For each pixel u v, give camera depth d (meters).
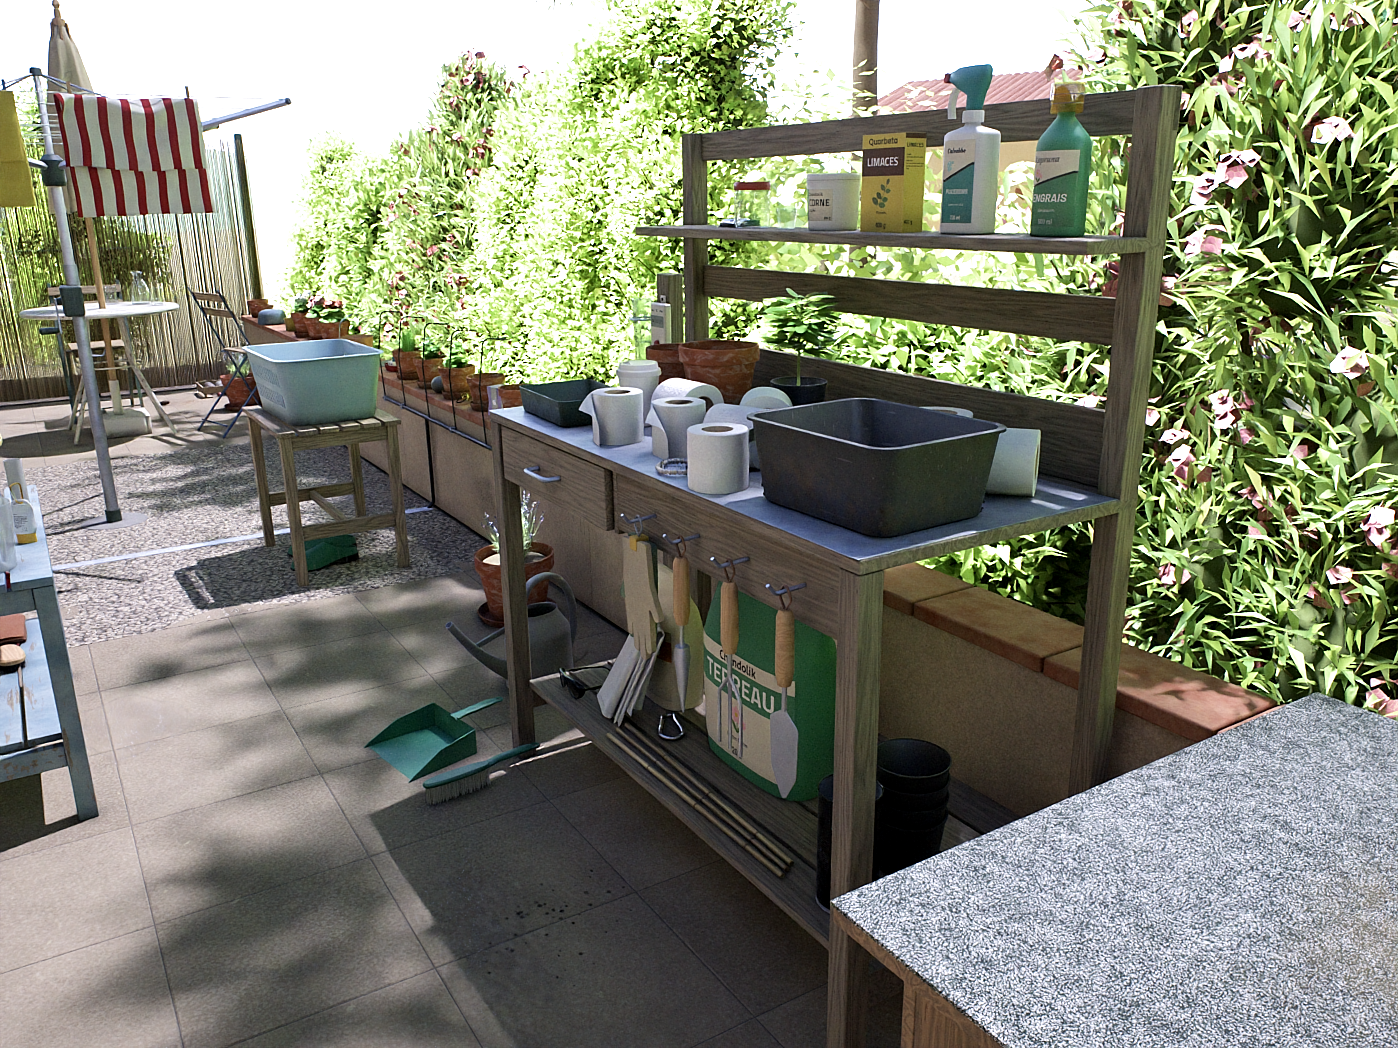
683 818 2.001
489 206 4.991
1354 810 1.202
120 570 3.995
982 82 1.660
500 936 1.983
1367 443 1.939
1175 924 1.020
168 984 1.876
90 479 5.324
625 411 2.026
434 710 2.771
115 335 7.551
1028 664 1.951
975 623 2.076
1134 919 1.028
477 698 2.931
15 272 7.717
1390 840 1.146
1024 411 1.804
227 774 2.559
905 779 1.731
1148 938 1.001
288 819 2.370
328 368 3.712
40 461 5.715
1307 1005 0.917
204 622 3.489
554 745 2.674
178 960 1.933
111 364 6.278
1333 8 1.873
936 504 1.491
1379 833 1.159
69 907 2.083
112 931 2.012
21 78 4.034
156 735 2.752
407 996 1.838
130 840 2.300
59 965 1.924
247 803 2.435
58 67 5.765
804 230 2.036
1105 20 2.244
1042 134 1.682
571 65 4.390
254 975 1.893
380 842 2.279
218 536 4.386
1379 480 1.868
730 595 1.631
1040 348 2.573
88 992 1.858
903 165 1.813
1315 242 1.976
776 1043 1.725
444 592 3.726
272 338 7.167
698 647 2.376
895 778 1.739
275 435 3.641
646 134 3.949
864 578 1.396
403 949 1.953
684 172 2.501
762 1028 1.756
